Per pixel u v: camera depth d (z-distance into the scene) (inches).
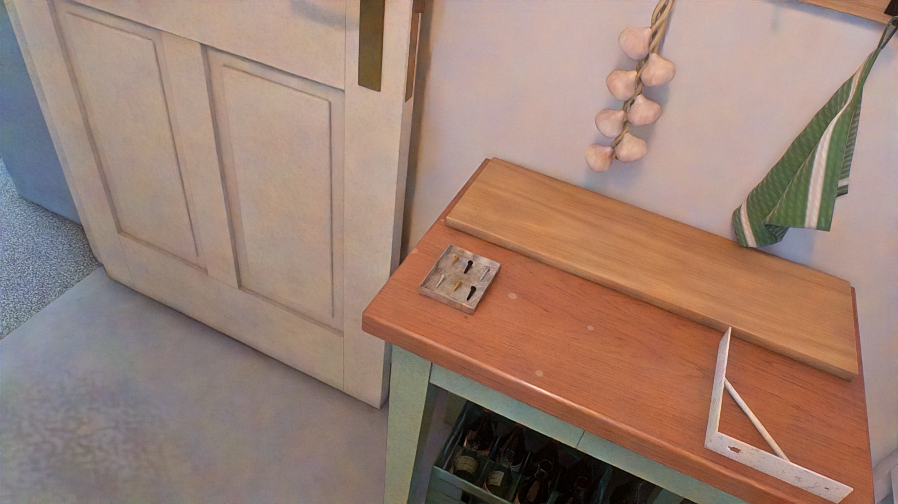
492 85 40.39
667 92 35.75
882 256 35.78
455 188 46.78
